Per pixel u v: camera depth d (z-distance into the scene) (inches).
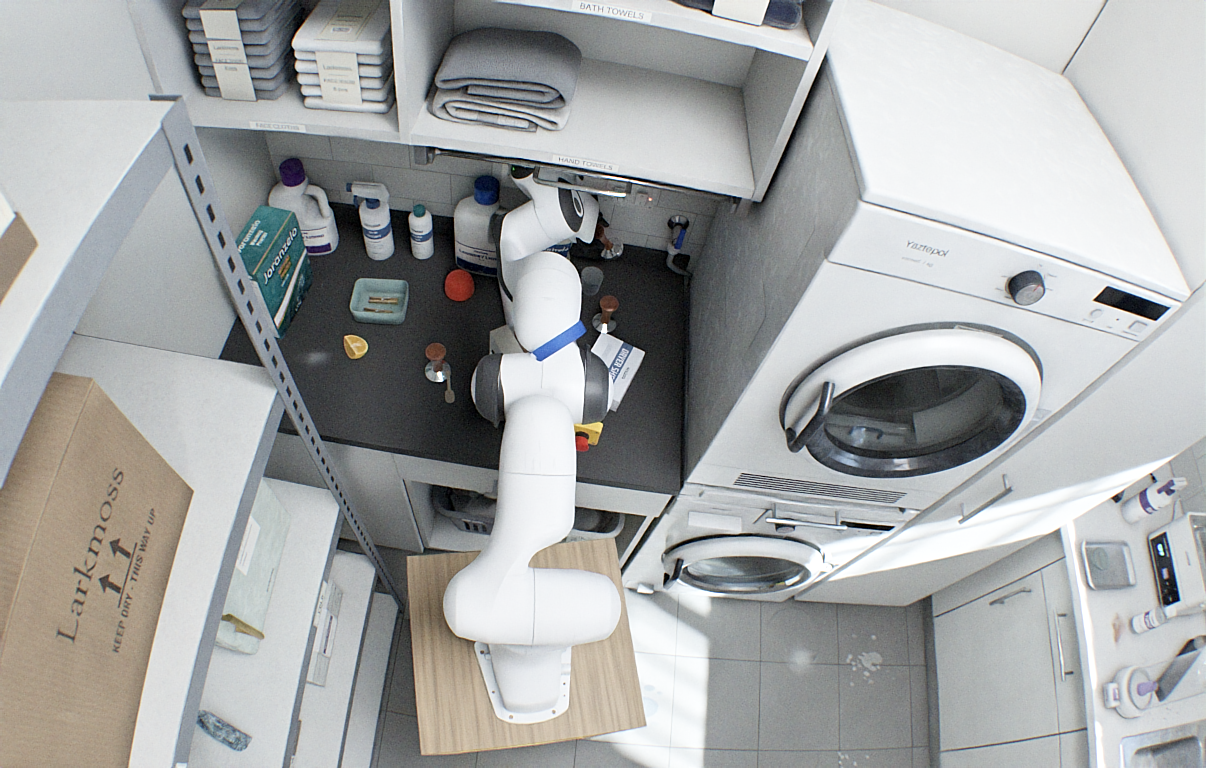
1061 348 34.63
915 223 28.37
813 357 38.35
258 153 56.12
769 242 41.28
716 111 46.41
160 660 24.74
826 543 64.90
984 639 69.39
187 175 20.43
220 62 38.10
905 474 46.39
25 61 24.83
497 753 72.04
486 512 78.75
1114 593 54.22
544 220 47.73
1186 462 61.69
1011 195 29.33
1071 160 33.02
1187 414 38.43
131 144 17.60
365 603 59.74
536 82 39.26
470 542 81.80
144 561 24.49
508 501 35.16
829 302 34.06
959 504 54.19
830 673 81.89
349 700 54.79
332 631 56.50
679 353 62.20
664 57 47.29
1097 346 33.95
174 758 22.71
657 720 76.51
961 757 67.05
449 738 42.98
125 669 22.53
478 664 46.14
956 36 39.07
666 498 57.98
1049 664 57.14
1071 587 55.30
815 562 65.86
